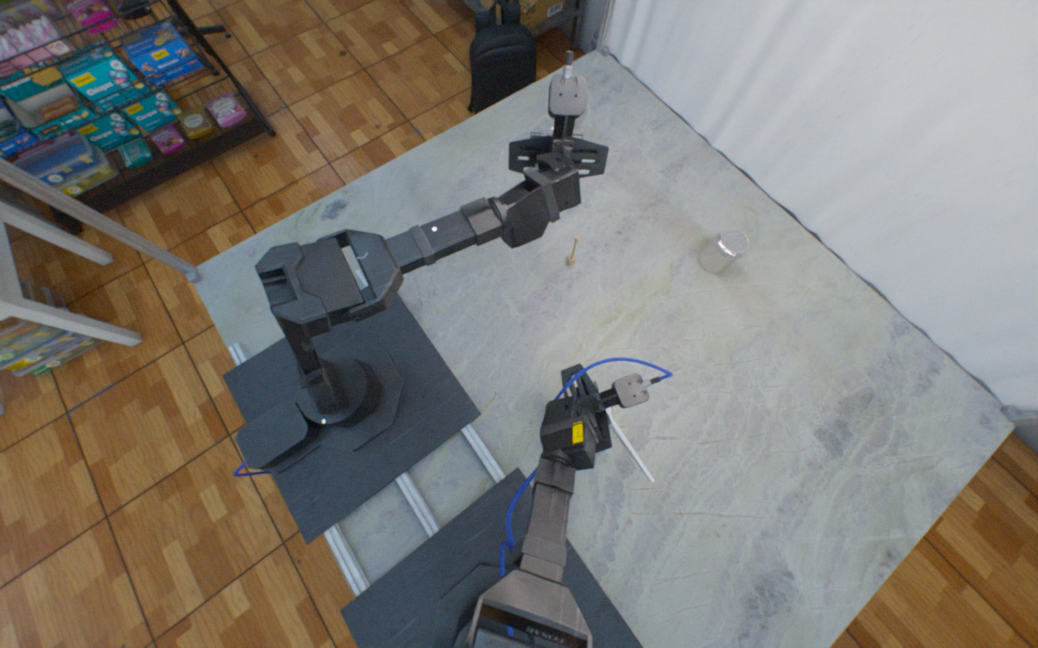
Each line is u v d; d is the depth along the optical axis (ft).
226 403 4.776
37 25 4.058
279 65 6.696
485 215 1.475
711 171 3.252
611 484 2.423
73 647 3.940
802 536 2.345
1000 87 1.862
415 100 6.485
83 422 4.671
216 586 4.138
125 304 5.184
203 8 7.141
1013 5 1.701
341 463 2.355
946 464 2.500
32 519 4.317
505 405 2.574
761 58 2.642
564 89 1.596
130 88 4.762
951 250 2.402
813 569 2.288
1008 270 2.215
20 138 4.482
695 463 2.474
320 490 2.303
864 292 2.901
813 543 2.334
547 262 2.937
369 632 2.076
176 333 5.062
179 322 5.114
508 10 4.881
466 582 2.135
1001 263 2.228
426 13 7.207
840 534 2.353
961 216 2.247
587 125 3.395
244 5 7.189
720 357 2.712
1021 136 1.897
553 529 1.293
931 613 4.174
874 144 2.416
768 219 3.103
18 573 4.144
